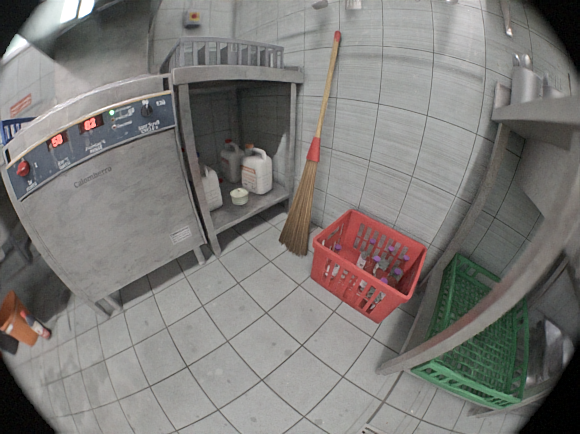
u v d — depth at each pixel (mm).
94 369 254
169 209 584
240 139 1393
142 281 720
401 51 417
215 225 855
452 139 440
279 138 1078
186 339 532
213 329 589
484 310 144
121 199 433
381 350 505
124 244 482
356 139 736
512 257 329
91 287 390
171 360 442
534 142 140
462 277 508
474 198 417
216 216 915
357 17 436
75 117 224
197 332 567
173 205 591
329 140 839
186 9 590
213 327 596
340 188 910
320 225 1127
